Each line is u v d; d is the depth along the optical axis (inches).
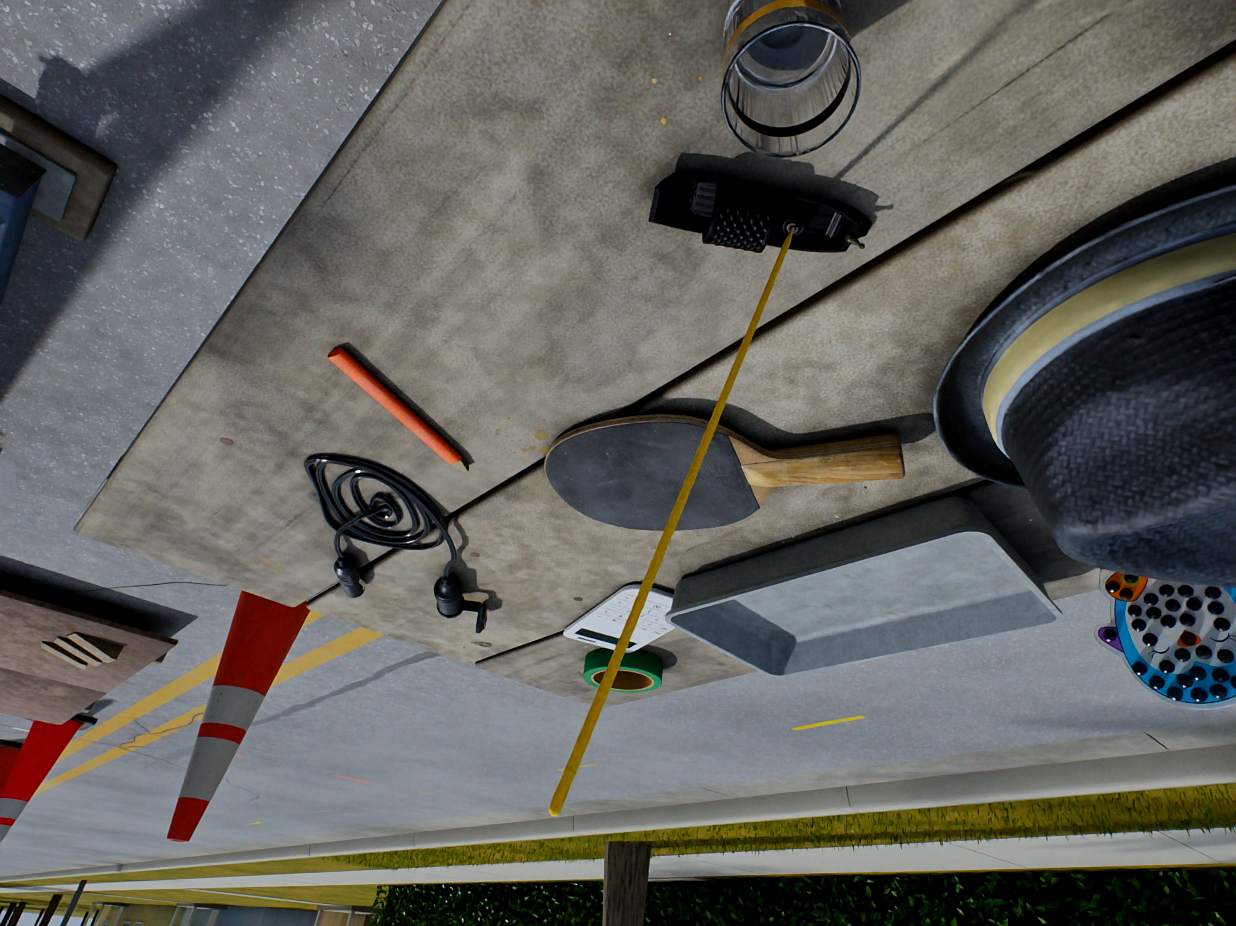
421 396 18.90
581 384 18.07
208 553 27.66
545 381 18.07
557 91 12.02
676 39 11.22
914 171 12.75
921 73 11.38
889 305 15.30
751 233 12.78
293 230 14.77
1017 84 11.41
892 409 18.04
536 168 13.21
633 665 32.22
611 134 12.57
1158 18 10.52
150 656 127.26
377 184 13.73
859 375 17.12
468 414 19.39
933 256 14.20
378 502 23.58
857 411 18.20
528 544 25.27
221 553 27.58
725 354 17.13
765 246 13.00
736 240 12.94
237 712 80.64
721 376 17.48
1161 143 12.04
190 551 27.63
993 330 15.55
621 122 12.38
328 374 18.43
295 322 16.95
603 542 24.78
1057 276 14.30
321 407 19.59
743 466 19.40
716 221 12.66
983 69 11.26
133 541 27.25
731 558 25.09
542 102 12.19
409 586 28.92
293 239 14.94
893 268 14.51
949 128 12.07
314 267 15.53
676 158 12.86
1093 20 10.60
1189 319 12.74
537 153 12.97
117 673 137.36
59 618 114.36
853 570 24.79
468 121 12.56
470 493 22.72
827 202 12.98
